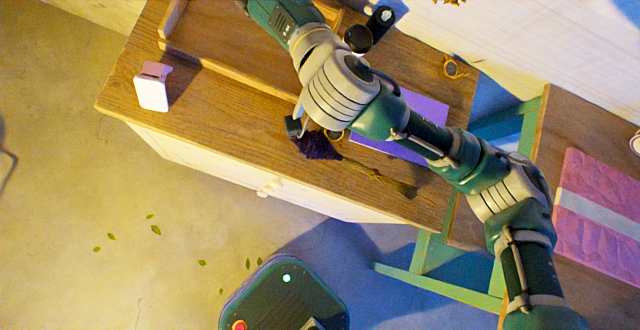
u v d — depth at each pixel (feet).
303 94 1.401
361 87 1.280
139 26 2.528
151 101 2.378
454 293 3.455
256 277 4.430
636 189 3.165
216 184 5.083
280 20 1.503
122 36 5.031
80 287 4.473
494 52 2.993
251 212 5.156
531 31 2.648
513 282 1.464
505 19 2.616
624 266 3.003
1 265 4.292
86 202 4.623
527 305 1.302
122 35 5.033
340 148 2.800
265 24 1.566
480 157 1.667
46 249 4.435
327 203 3.875
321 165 2.739
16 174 4.464
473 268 4.325
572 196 2.959
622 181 3.134
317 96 1.340
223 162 3.381
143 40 2.522
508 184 1.713
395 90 1.430
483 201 1.799
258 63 2.697
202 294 4.831
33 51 4.709
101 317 4.487
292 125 1.624
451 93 3.150
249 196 5.181
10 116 4.535
